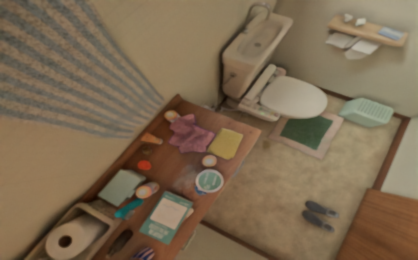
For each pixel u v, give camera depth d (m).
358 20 0.767
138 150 0.553
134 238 0.470
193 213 0.486
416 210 0.871
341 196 1.192
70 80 0.172
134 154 0.549
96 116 0.244
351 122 1.368
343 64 1.095
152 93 0.318
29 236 0.383
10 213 0.297
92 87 0.200
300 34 1.018
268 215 1.169
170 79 0.470
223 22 0.523
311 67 1.242
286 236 1.124
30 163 0.268
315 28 0.942
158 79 0.421
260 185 1.235
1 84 0.135
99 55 0.186
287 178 1.244
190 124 0.569
